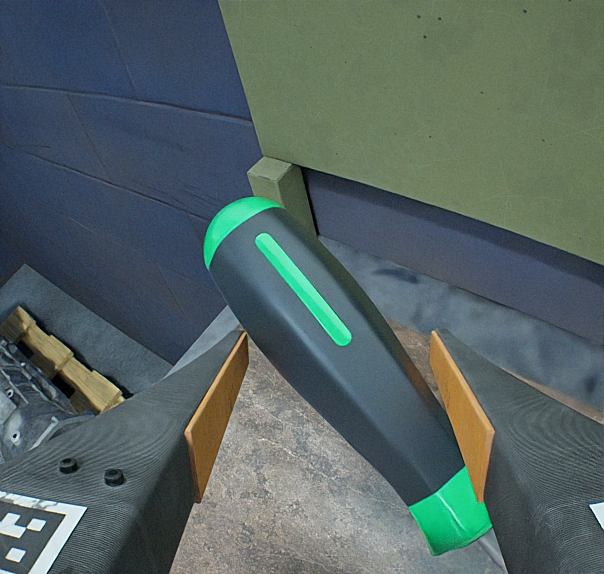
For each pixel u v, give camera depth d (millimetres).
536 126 325
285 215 141
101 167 863
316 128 459
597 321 446
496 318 504
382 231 549
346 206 554
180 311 1179
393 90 378
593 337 464
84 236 1232
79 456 77
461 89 341
